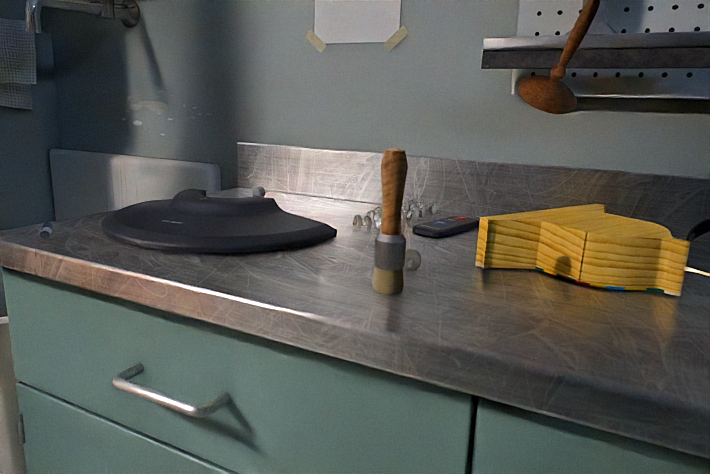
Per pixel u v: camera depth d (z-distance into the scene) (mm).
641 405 311
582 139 731
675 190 671
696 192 661
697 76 635
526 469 375
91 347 583
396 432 420
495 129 782
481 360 352
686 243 461
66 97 1204
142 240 565
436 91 812
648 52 618
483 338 377
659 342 379
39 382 644
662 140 688
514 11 741
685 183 664
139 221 611
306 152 911
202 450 530
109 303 555
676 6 632
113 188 1123
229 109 999
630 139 704
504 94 767
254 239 569
